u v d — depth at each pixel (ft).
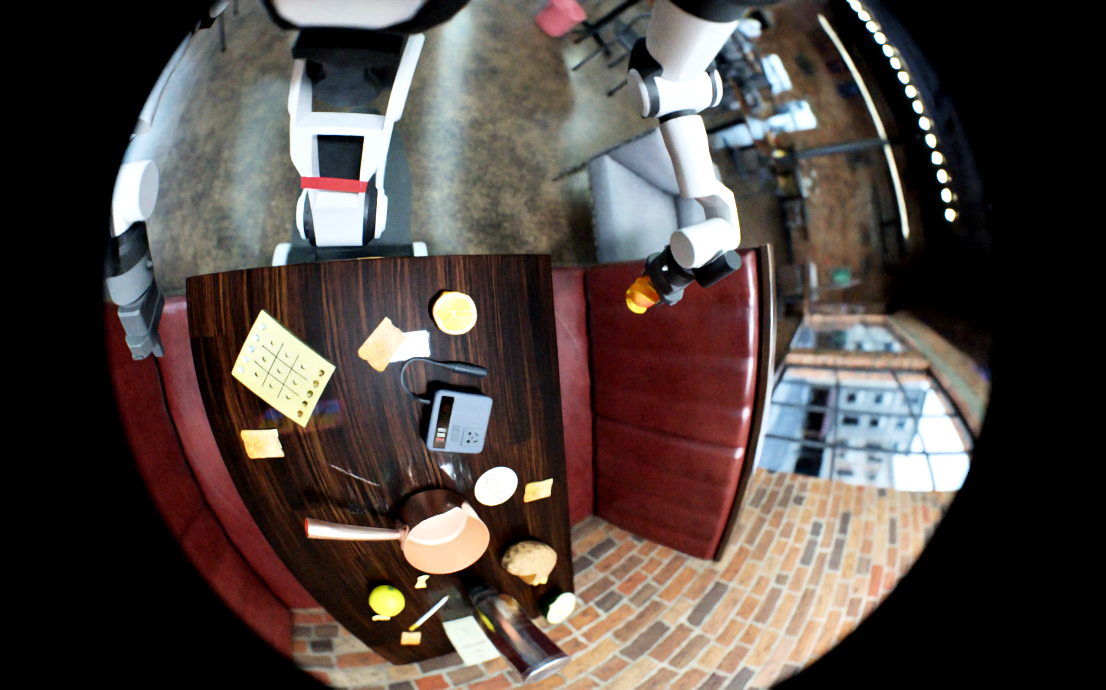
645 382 2.925
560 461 2.024
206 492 0.783
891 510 1.164
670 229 4.559
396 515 1.222
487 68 4.250
